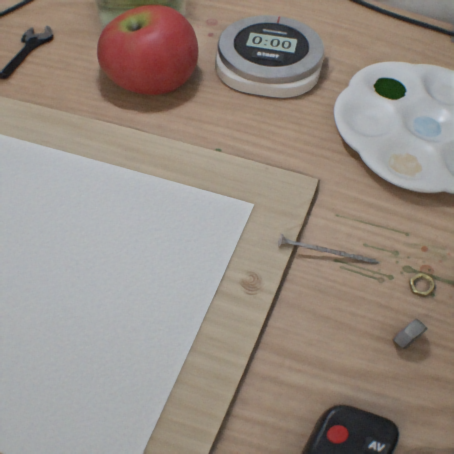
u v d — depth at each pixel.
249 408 0.339
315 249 0.383
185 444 0.319
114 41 0.404
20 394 0.328
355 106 0.441
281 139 0.437
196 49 0.426
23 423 0.319
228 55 0.445
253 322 0.358
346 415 0.320
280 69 0.438
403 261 0.391
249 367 0.352
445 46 0.499
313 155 0.431
